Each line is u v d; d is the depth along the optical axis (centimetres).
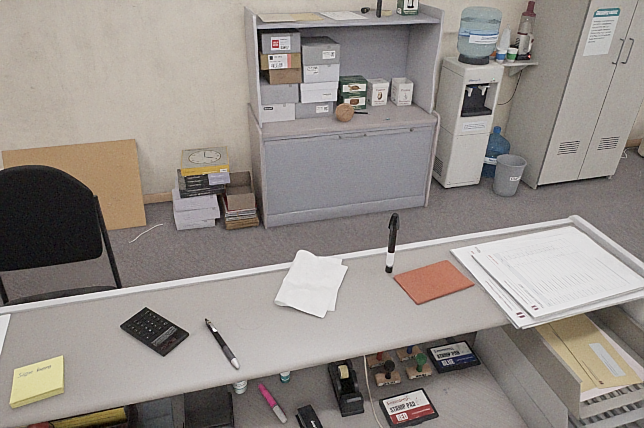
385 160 307.9
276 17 267.4
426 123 299.3
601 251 106.8
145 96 294.7
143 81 289.6
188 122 311.0
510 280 96.6
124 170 304.7
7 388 74.3
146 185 326.4
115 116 296.1
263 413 108.8
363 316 89.8
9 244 164.5
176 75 293.1
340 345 83.5
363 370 120.0
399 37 316.4
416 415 107.1
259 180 300.0
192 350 81.9
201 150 307.1
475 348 125.5
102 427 100.2
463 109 330.5
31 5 252.7
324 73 282.0
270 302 92.8
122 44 275.4
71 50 269.7
